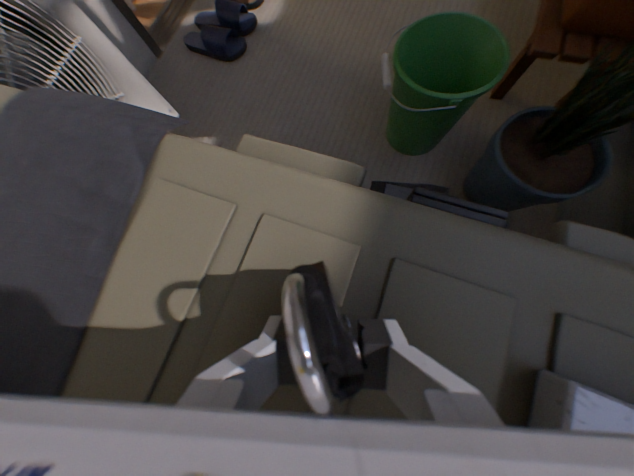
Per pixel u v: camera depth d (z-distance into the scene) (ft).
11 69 1.447
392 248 0.406
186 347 0.404
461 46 1.859
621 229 2.035
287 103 2.761
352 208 0.431
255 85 2.880
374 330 0.259
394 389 0.233
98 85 1.829
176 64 3.115
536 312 0.358
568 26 1.762
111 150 0.509
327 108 2.681
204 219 0.450
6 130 0.558
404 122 1.997
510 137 1.721
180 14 3.336
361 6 3.000
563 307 0.356
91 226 0.467
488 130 2.397
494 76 1.631
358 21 2.945
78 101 0.584
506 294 0.369
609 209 2.085
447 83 2.138
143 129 0.529
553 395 0.297
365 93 2.672
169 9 3.389
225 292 0.420
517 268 0.376
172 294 0.421
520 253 0.381
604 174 1.508
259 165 0.479
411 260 0.397
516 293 0.367
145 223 0.462
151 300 0.422
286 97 2.783
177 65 3.112
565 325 0.343
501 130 1.654
